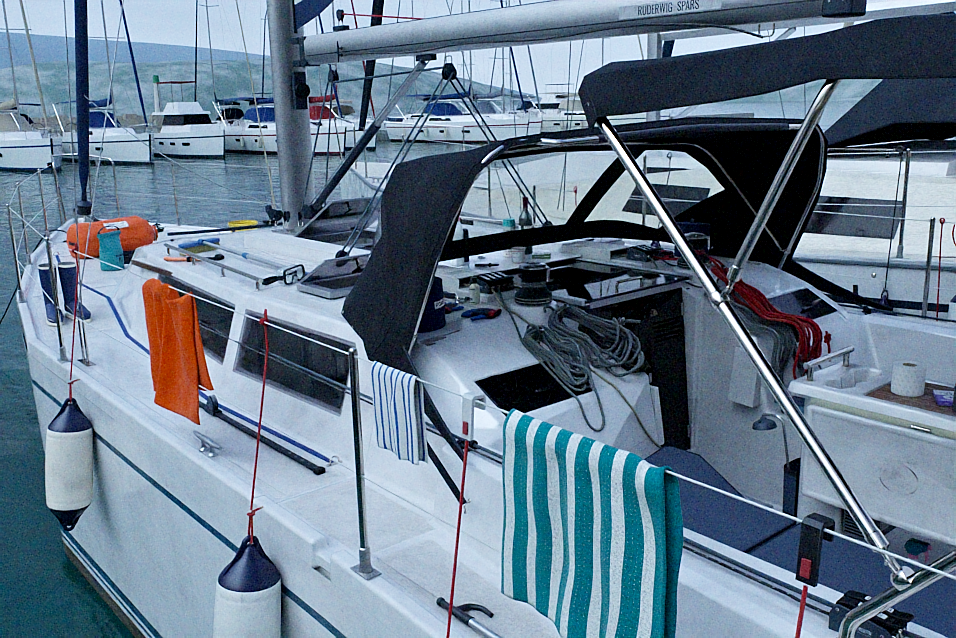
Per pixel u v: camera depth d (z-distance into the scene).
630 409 3.388
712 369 4.190
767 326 4.024
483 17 4.356
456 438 2.958
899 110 5.875
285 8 5.783
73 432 4.383
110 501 4.522
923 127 7.596
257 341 6.290
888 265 5.247
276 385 3.976
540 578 1.947
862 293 5.409
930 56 1.566
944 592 2.410
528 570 1.976
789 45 1.844
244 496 3.151
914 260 5.155
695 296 4.154
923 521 2.922
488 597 2.540
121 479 4.290
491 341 3.407
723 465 4.234
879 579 2.479
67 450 4.379
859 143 7.106
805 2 3.109
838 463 3.120
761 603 1.976
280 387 3.949
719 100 1.897
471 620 2.387
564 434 1.824
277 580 2.964
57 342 5.346
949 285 5.043
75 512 4.462
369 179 11.387
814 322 4.026
